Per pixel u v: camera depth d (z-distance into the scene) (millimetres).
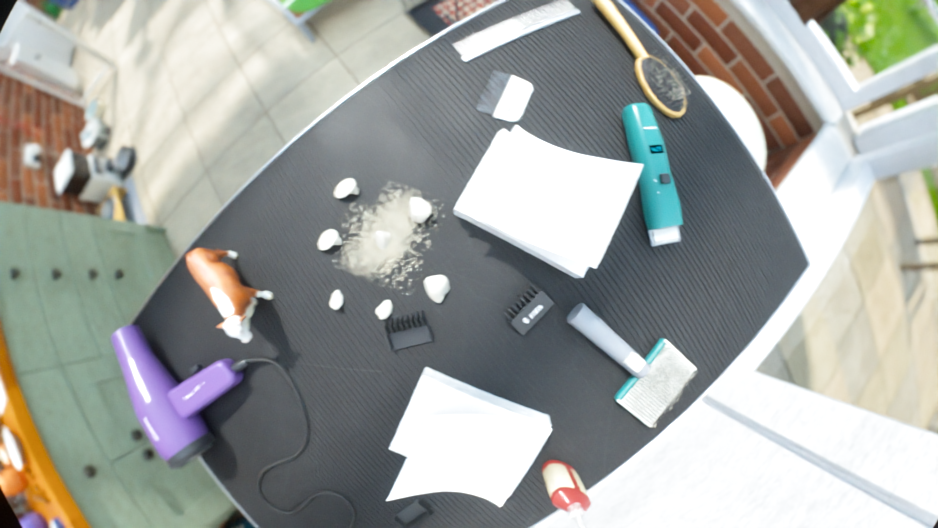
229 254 344
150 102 1185
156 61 1195
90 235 703
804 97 619
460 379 351
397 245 358
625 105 363
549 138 362
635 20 369
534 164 310
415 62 366
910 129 389
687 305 355
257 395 350
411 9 1165
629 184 253
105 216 1074
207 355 351
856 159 546
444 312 354
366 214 359
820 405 270
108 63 1123
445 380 337
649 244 357
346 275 356
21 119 655
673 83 346
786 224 358
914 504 89
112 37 1211
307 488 345
